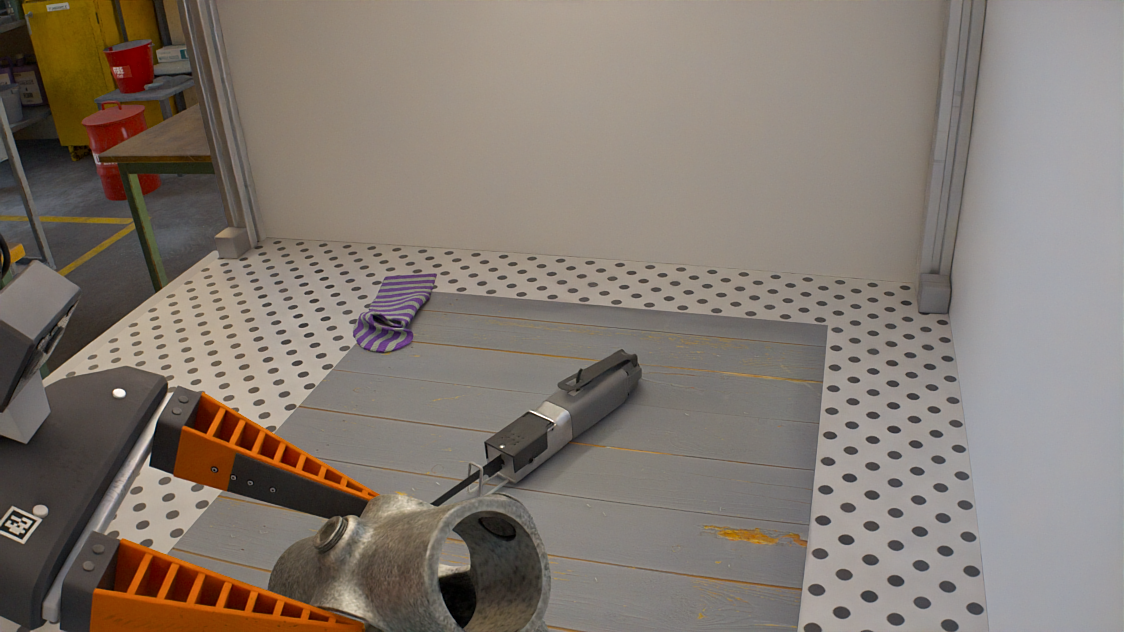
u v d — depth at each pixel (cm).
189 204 382.6
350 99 121.5
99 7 405.4
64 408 35.1
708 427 89.1
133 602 30.0
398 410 94.5
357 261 128.0
